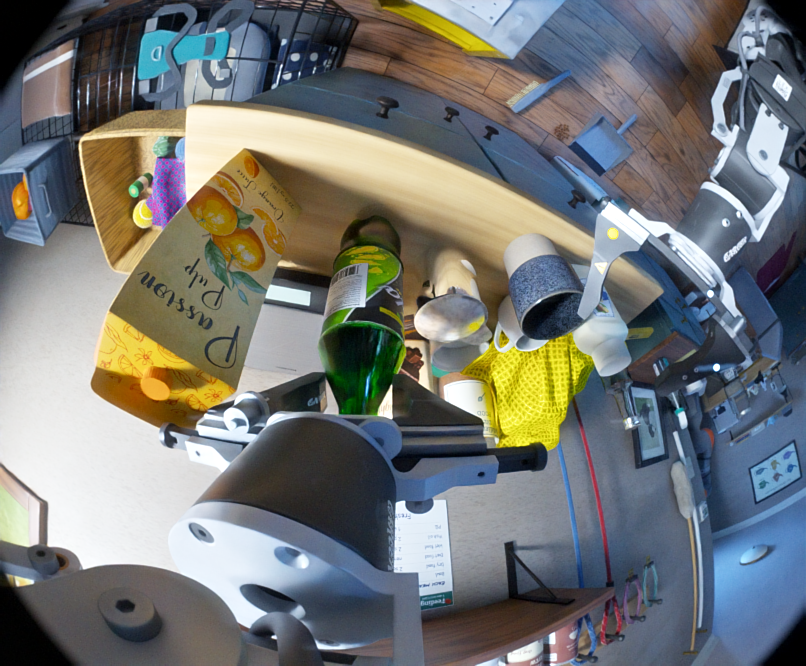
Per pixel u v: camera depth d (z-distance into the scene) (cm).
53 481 17.4
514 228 30.3
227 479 5.3
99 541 18.5
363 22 58.4
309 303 34.6
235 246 17.8
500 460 10.9
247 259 18.6
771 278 149.9
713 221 12.1
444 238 31.2
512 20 34.0
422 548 43.6
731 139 9.0
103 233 33.8
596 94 75.9
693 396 146.8
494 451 11.2
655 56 53.3
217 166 21.4
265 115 18.6
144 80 22.3
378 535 5.7
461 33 55.0
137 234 46.1
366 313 19.2
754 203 9.7
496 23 35.0
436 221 29.4
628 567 52.4
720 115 8.7
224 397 15.0
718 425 225.0
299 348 41.3
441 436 11.5
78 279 38.6
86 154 20.4
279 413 9.8
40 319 28.0
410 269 34.6
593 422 81.4
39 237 25.0
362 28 60.3
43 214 22.5
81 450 25.0
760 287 162.2
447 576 41.4
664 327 76.2
